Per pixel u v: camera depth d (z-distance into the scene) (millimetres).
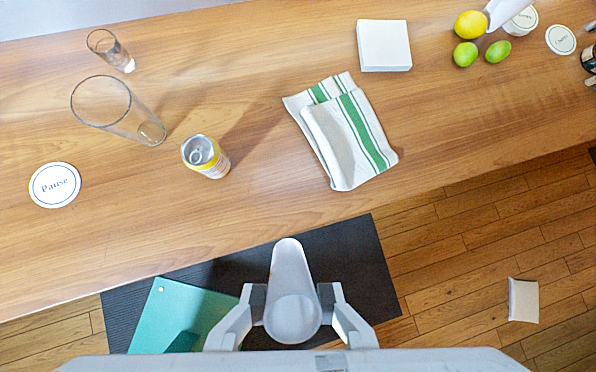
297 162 517
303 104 535
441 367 93
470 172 555
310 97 539
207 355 96
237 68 536
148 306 1142
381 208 1348
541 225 1432
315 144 500
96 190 468
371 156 518
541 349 1320
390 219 1343
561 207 1463
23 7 444
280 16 566
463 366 93
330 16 580
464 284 1331
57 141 474
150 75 513
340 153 524
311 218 502
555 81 619
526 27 610
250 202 495
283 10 569
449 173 550
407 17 602
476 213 1401
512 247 1392
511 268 1372
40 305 430
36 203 454
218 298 1178
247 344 1173
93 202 464
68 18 486
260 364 93
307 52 559
